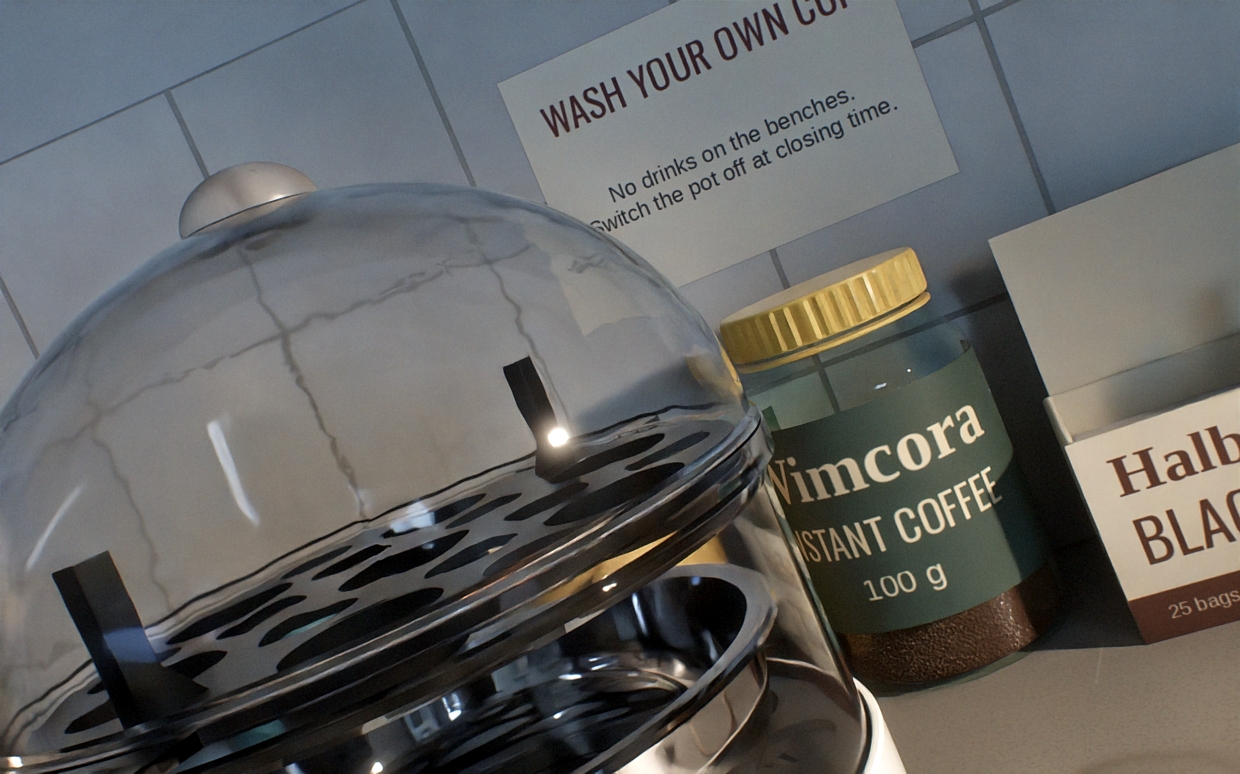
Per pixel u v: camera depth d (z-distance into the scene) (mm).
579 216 500
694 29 484
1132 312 445
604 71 491
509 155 501
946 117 476
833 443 402
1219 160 432
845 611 420
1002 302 483
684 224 495
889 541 403
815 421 402
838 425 400
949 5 470
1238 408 372
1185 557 383
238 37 521
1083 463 384
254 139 514
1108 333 448
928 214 482
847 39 477
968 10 470
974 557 403
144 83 530
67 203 529
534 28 492
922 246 484
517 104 497
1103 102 468
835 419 400
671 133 491
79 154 525
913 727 396
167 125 519
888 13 473
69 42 531
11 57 536
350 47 503
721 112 487
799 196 487
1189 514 380
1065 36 467
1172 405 440
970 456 405
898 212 484
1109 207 441
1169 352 445
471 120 501
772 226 491
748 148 487
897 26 473
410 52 500
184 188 522
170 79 528
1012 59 470
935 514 400
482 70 498
